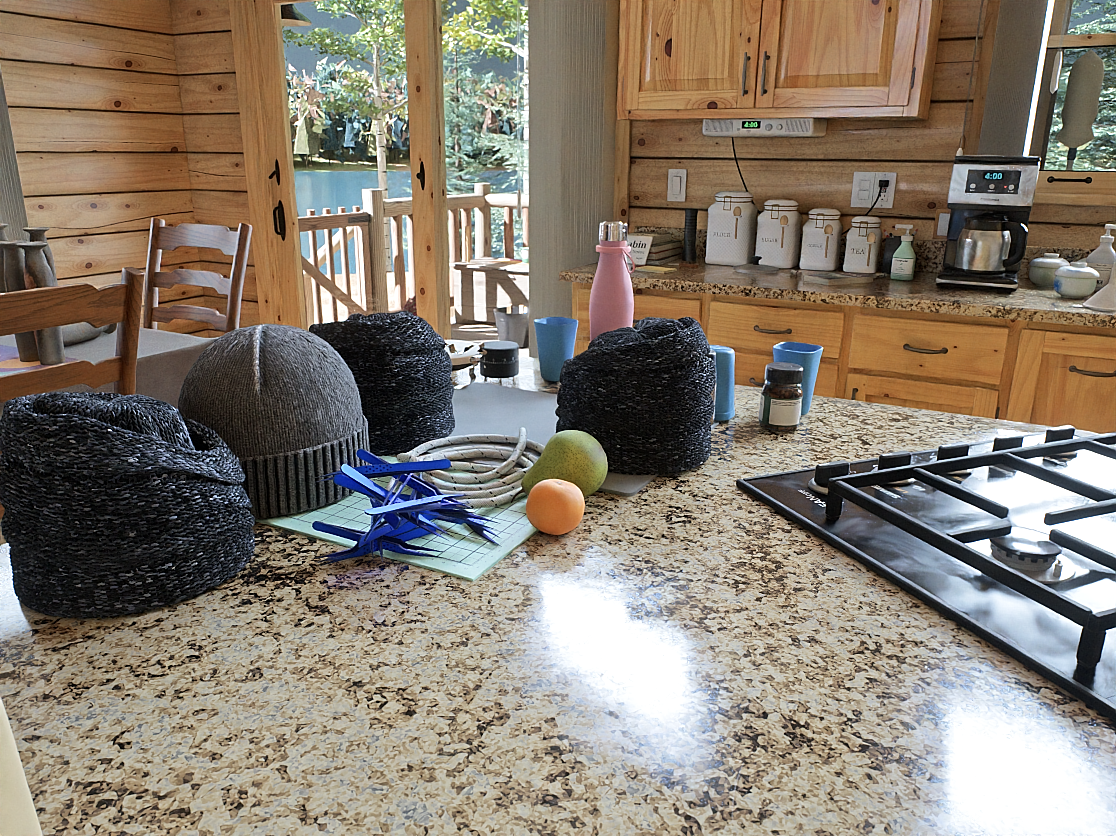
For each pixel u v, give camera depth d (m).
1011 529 0.775
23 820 0.380
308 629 0.691
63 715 0.584
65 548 0.683
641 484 0.985
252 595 0.743
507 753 0.551
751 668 0.644
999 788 0.524
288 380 0.875
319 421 0.897
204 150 4.214
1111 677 0.623
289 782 0.524
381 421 1.063
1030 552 0.767
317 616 0.711
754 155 2.992
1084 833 0.490
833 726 0.580
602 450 0.931
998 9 2.517
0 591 0.746
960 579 0.764
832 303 2.366
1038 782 0.529
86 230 3.866
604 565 0.802
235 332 0.907
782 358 1.234
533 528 0.872
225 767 0.537
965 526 0.873
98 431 0.679
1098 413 2.167
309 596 0.742
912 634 0.691
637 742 0.562
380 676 0.630
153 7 3.978
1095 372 2.112
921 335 2.313
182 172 4.245
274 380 0.869
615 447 1.007
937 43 2.617
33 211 3.635
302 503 0.898
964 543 0.756
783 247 2.824
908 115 2.454
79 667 0.638
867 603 0.738
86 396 0.742
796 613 0.721
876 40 2.425
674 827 0.492
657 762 0.544
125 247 4.034
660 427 0.995
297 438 0.883
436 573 0.784
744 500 0.954
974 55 2.599
